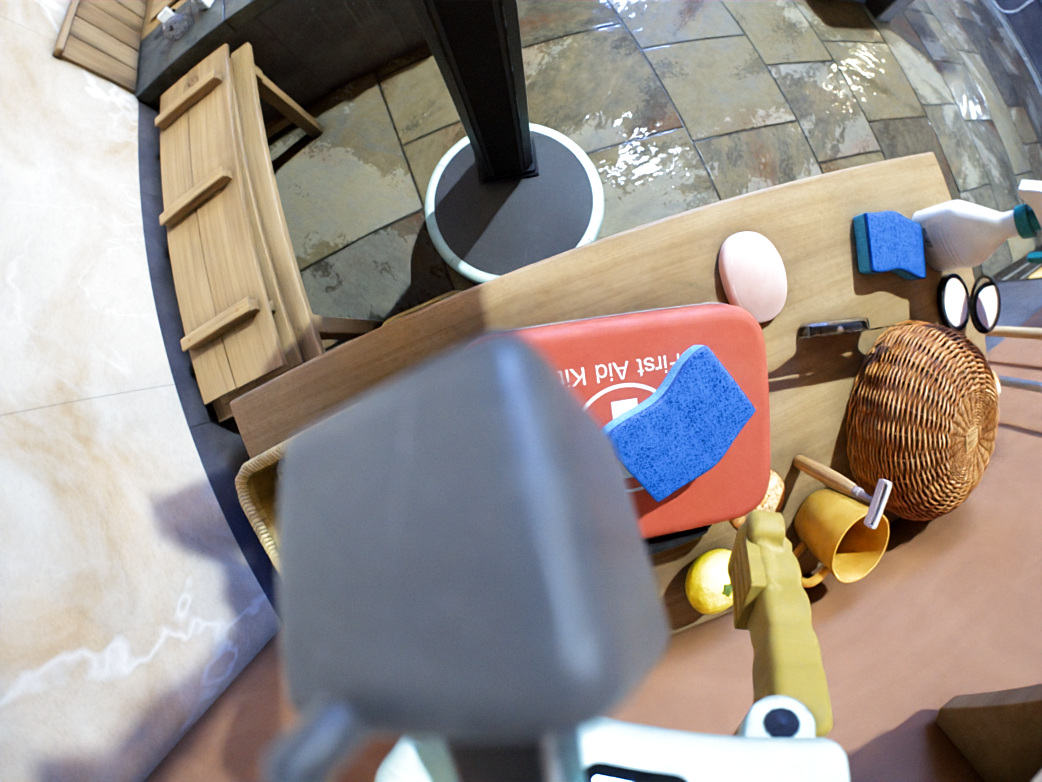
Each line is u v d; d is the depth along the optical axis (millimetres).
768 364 371
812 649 80
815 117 985
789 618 95
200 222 680
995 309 271
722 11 959
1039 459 252
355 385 402
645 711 322
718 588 344
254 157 718
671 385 276
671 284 370
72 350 455
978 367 256
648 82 1027
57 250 429
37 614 248
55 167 403
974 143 887
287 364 747
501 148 748
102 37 442
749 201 354
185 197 643
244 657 601
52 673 223
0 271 297
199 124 656
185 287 699
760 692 80
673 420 276
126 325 598
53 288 420
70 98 404
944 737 117
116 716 284
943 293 330
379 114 1094
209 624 564
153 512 551
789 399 373
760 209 354
